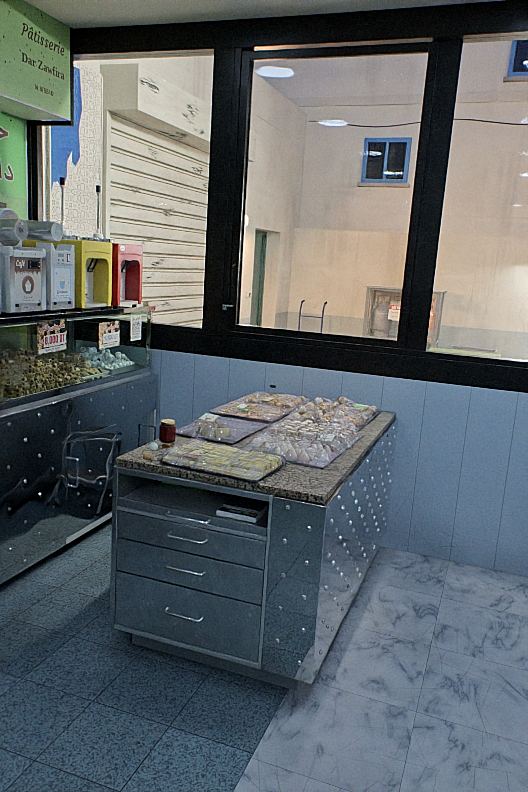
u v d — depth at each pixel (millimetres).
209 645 2721
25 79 3946
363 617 3292
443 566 3919
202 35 3996
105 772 2226
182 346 4393
